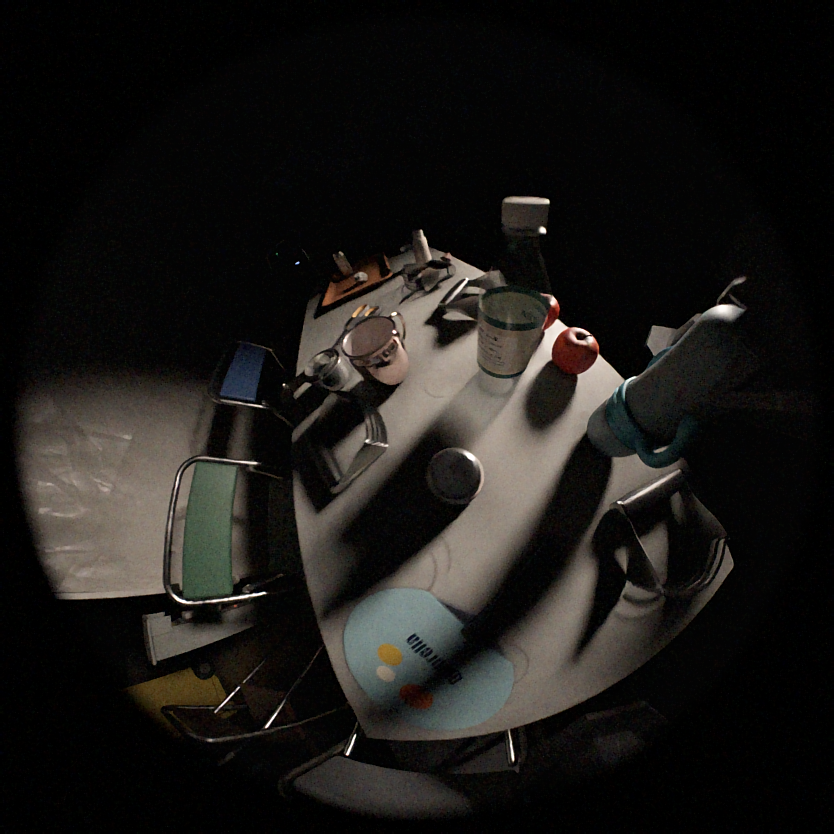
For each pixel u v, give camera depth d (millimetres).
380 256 651
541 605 122
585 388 211
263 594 321
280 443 1242
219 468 401
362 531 205
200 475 348
